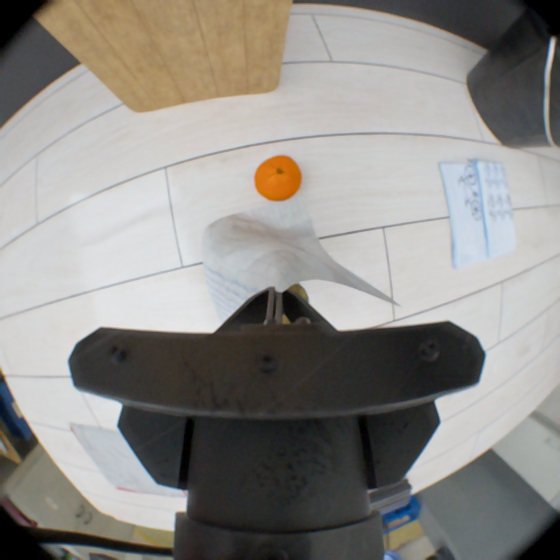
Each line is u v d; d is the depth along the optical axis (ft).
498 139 1.076
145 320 1.046
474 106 1.042
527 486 2.219
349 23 0.908
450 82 1.012
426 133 1.049
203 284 1.052
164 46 0.497
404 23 0.920
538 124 0.655
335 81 0.972
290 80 0.953
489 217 1.098
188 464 0.200
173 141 0.948
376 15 0.901
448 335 0.177
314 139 1.010
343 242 1.086
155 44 0.472
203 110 0.939
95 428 1.090
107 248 0.981
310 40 0.918
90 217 0.948
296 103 0.976
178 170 0.972
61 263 0.955
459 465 1.514
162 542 4.346
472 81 0.939
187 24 0.424
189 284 1.046
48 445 1.083
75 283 0.980
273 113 0.975
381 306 1.146
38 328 0.977
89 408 1.076
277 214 1.037
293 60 0.935
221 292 0.676
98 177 0.925
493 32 0.703
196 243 1.025
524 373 1.421
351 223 1.078
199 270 1.042
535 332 1.364
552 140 0.657
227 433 0.175
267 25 0.494
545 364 1.483
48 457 2.487
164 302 1.045
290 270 0.411
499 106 0.836
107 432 1.101
